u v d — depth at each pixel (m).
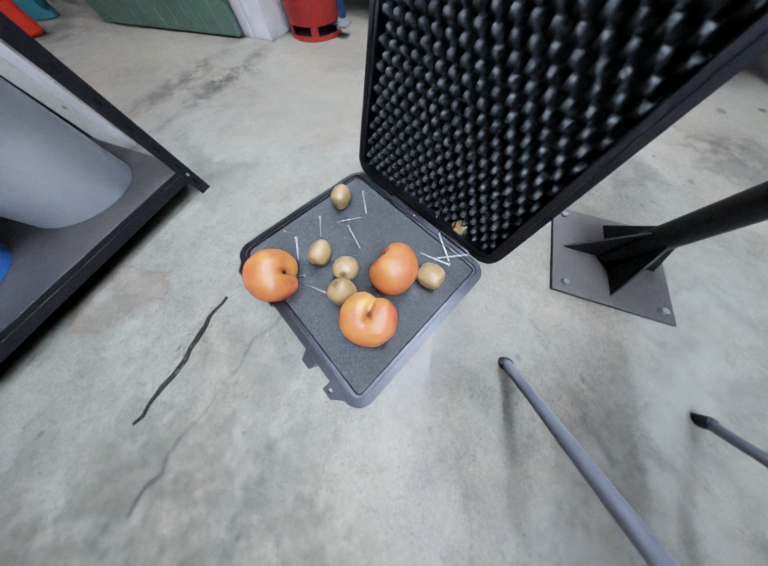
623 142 0.167
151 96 0.792
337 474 0.333
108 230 0.438
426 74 0.248
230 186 0.596
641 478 0.331
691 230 0.338
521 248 0.509
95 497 0.322
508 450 0.345
